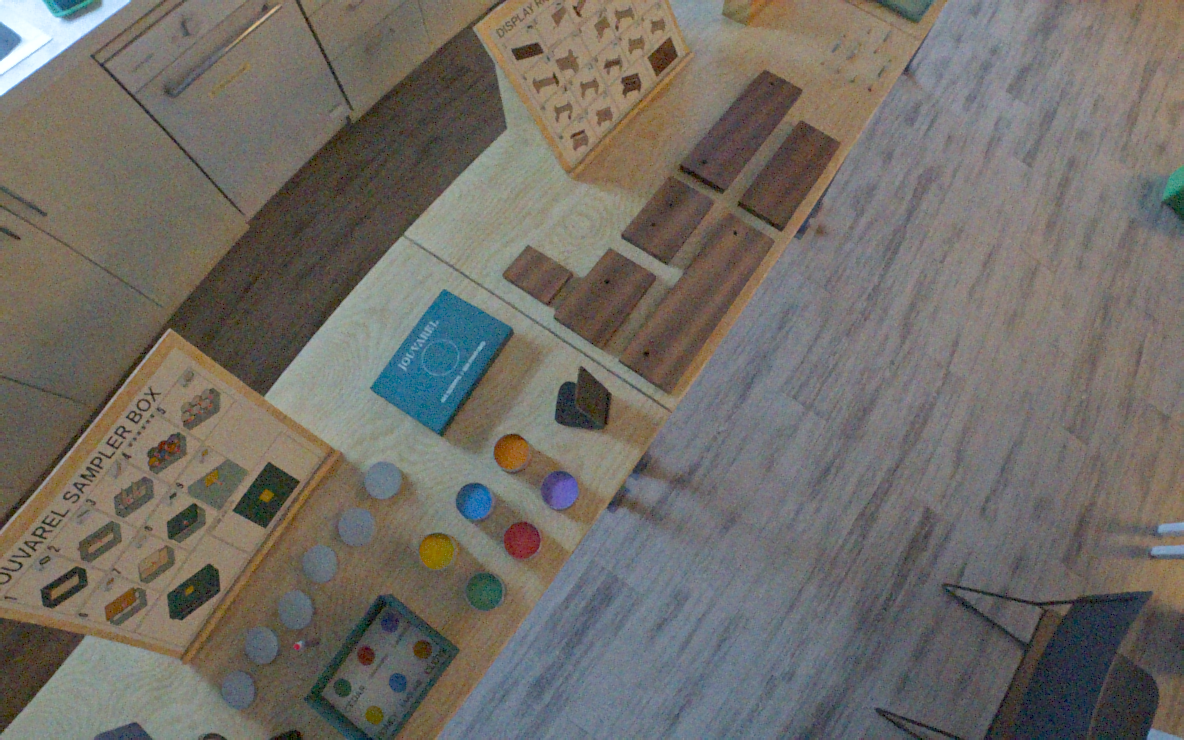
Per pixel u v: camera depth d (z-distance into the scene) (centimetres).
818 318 193.0
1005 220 207.8
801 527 173.2
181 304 193.2
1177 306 198.6
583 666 161.4
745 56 117.1
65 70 115.5
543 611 165.7
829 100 113.8
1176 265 204.5
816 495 176.0
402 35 200.3
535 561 86.8
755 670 161.1
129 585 71.1
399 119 217.1
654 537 172.2
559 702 158.3
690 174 106.5
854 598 167.0
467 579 85.8
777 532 172.7
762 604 166.6
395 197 205.7
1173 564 168.7
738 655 162.4
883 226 204.6
